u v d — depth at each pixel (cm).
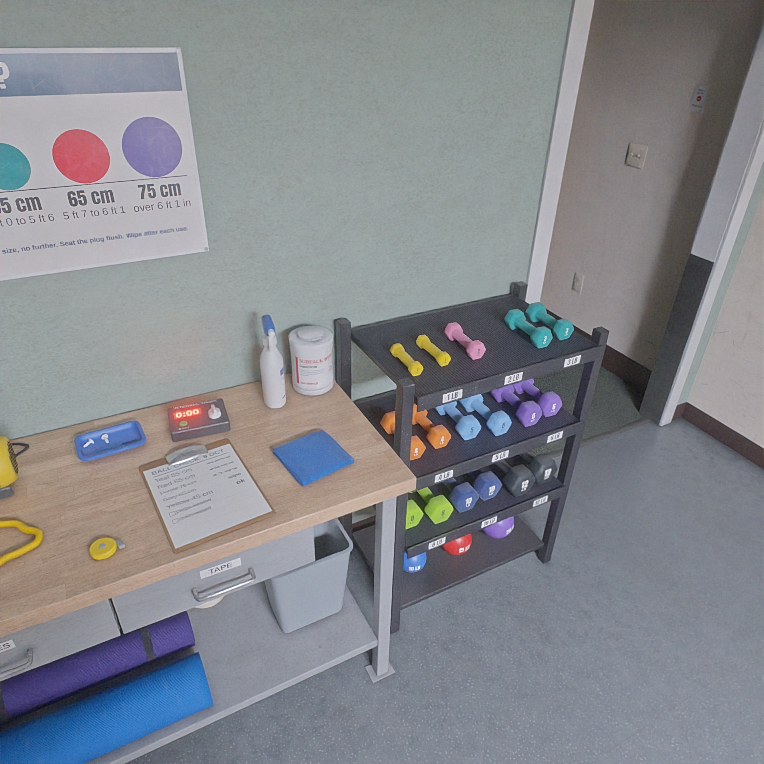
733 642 206.1
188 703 156.2
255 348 175.3
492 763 171.2
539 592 221.5
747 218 259.4
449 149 173.2
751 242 264.8
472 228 191.3
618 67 303.5
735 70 253.7
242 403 169.7
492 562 220.1
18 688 155.6
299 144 152.0
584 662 198.3
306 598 175.9
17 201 128.7
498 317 193.5
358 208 168.7
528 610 214.8
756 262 265.0
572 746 175.7
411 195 174.7
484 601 217.5
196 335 164.4
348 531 226.4
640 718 183.1
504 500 202.1
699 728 181.1
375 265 180.8
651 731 179.9
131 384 162.5
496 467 216.4
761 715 184.9
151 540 126.3
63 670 160.0
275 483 142.1
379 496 142.0
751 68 231.1
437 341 178.7
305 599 175.9
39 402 153.0
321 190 160.8
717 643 205.6
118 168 134.7
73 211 134.7
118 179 135.8
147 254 147.0
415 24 150.9
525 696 188.0
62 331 147.1
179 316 159.4
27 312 141.2
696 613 215.6
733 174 246.9
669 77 280.6
